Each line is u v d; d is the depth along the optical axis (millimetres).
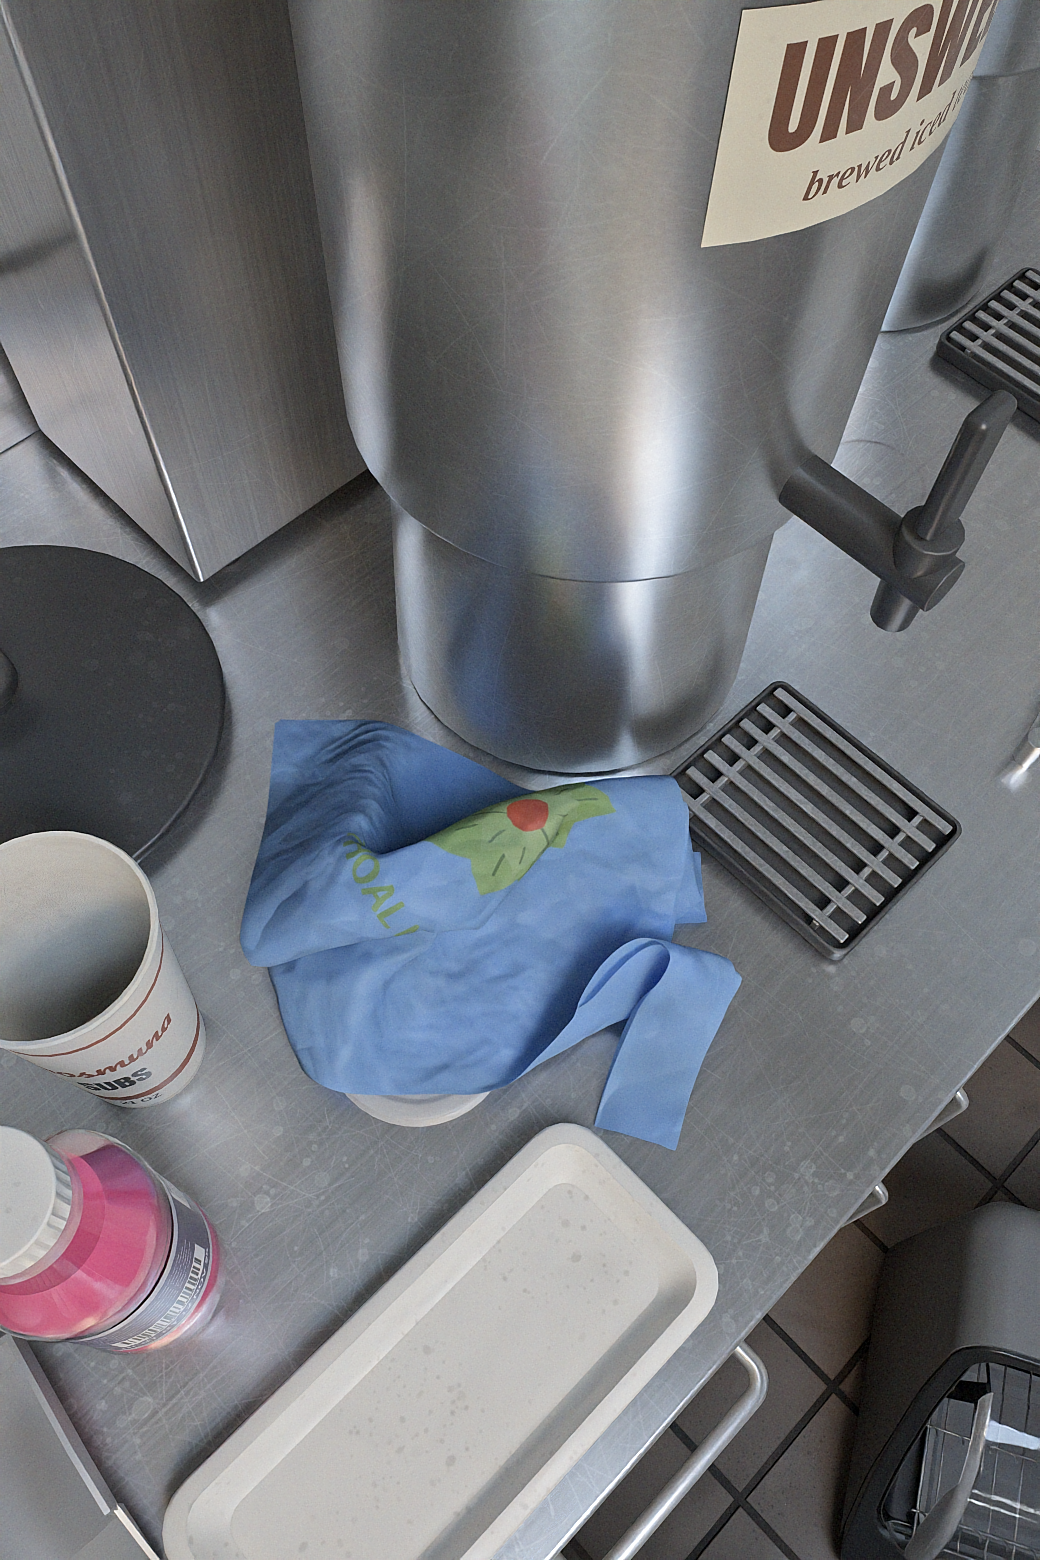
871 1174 593
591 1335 555
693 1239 559
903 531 466
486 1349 551
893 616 502
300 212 593
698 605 580
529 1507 509
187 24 486
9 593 713
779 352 419
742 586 601
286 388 670
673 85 322
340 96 374
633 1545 610
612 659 595
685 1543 1289
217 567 731
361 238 416
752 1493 1312
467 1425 537
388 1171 589
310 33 372
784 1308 1398
